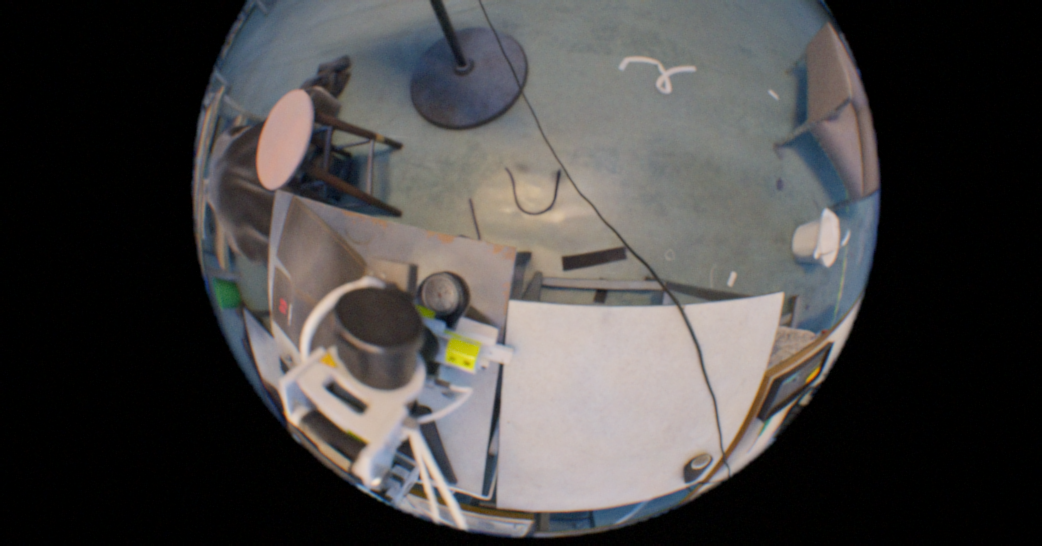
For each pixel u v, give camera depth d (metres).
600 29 1.305
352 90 1.296
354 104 1.278
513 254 0.386
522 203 1.157
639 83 1.241
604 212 1.141
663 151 1.179
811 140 1.169
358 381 0.137
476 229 1.134
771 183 1.134
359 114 1.264
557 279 0.893
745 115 1.203
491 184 1.175
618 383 0.345
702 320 0.357
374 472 0.082
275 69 1.411
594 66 1.262
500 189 1.170
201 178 0.616
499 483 0.304
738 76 1.247
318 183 0.775
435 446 0.316
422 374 0.174
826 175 1.123
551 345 0.361
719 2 1.362
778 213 1.104
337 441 0.090
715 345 0.347
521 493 0.296
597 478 0.302
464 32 1.286
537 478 0.307
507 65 1.231
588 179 1.167
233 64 1.620
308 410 0.100
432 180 1.186
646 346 0.355
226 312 1.036
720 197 1.133
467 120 1.196
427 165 1.199
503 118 1.226
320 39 1.410
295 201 0.407
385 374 0.138
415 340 0.149
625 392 0.342
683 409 0.326
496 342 0.364
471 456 0.321
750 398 0.313
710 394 0.328
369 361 0.131
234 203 0.728
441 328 0.273
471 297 0.377
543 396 0.346
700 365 0.342
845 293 0.935
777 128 1.187
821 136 0.821
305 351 0.127
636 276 1.089
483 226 1.145
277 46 1.475
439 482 0.100
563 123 1.213
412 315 0.169
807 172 1.134
